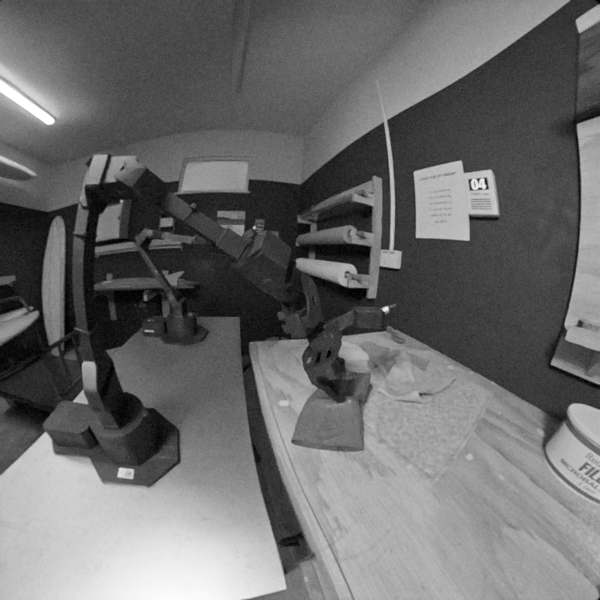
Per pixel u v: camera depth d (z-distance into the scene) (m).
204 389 0.437
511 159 0.218
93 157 0.090
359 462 0.227
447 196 0.513
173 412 0.331
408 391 0.387
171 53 0.382
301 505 0.154
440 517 0.091
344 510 0.142
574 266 0.130
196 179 1.791
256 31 0.369
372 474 0.200
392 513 0.122
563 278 0.158
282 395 0.401
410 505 0.126
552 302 0.190
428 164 0.553
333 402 0.332
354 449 0.255
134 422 0.191
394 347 0.644
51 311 1.087
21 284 0.711
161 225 1.658
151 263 0.618
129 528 0.067
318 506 0.152
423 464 0.190
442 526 0.079
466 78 0.203
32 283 0.875
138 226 1.641
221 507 0.152
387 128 0.689
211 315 2.135
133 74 0.412
